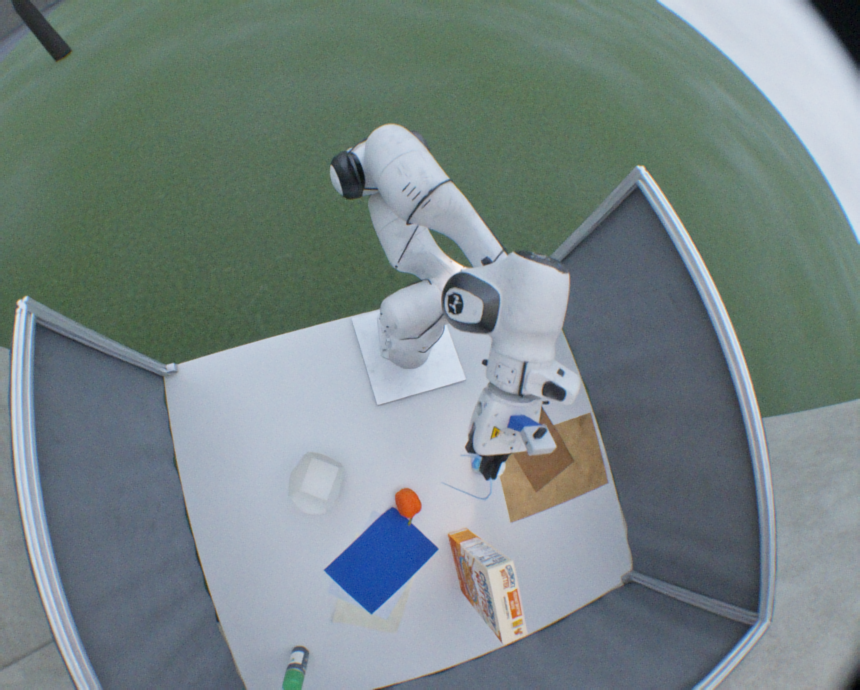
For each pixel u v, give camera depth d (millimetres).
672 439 667
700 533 571
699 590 549
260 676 763
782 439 1080
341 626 814
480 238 483
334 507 899
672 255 558
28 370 416
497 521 893
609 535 877
